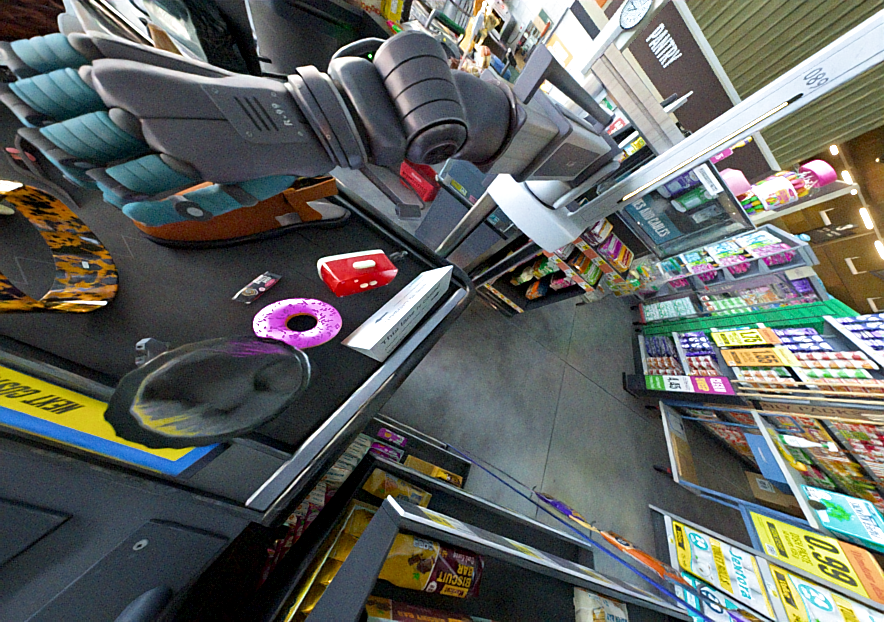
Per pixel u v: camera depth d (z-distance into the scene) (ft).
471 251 4.679
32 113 0.317
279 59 4.132
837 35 12.014
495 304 5.838
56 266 0.685
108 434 0.554
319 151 0.487
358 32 3.589
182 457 0.601
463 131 0.552
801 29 12.235
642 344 9.876
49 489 0.545
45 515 0.519
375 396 0.980
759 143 15.957
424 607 0.599
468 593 0.639
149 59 0.335
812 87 1.073
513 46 16.986
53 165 0.802
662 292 13.370
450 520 0.755
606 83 1.580
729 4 12.477
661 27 13.777
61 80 0.305
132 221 0.850
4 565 0.483
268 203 0.936
